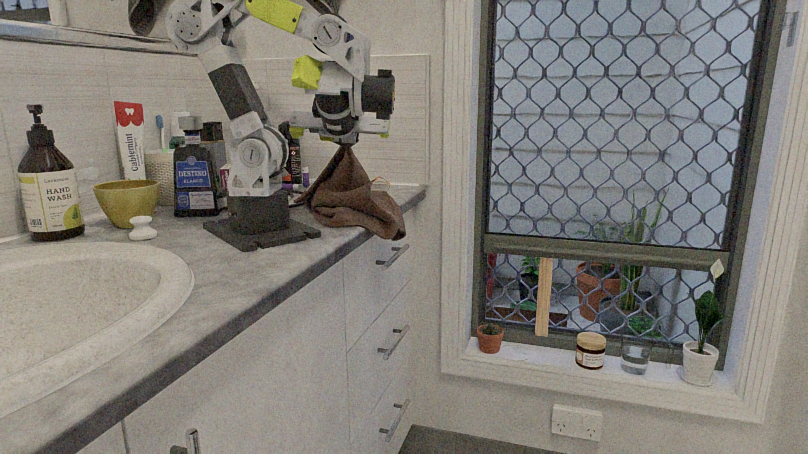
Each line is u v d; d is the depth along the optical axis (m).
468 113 1.165
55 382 0.395
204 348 0.498
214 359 0.553
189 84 1.153
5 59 0.777
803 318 1.061
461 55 1.128
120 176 0.993
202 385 0.538
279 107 1.297
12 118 0.793
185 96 1.144
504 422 1.334
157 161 0.999
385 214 0.913
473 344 1.361
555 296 1.372
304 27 0.720
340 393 0.893
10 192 0.798
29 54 0.810
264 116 0.797
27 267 0.642
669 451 1.218
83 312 0.669
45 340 0.646
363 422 1.015
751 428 1.147
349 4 1.187
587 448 1.281
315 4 1.198
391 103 0.746
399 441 1.273
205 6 0.710
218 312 0.532
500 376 1.287
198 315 0.524
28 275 0.643
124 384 0.411
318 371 0.802
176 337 0.478
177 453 0.494
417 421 1.416
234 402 0.594
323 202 0.925
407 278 1.236
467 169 1.199
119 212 0.837
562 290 1.361
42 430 0.351
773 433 1.136
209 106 1.222
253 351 0.624
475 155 1.264
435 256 1.278
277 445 0.697
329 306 0.824
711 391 1.151
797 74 0.956
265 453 0.668
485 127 1.258
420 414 1.408
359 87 0.735
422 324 1.336
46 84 0.840
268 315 0.651
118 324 0.469
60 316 0.660
